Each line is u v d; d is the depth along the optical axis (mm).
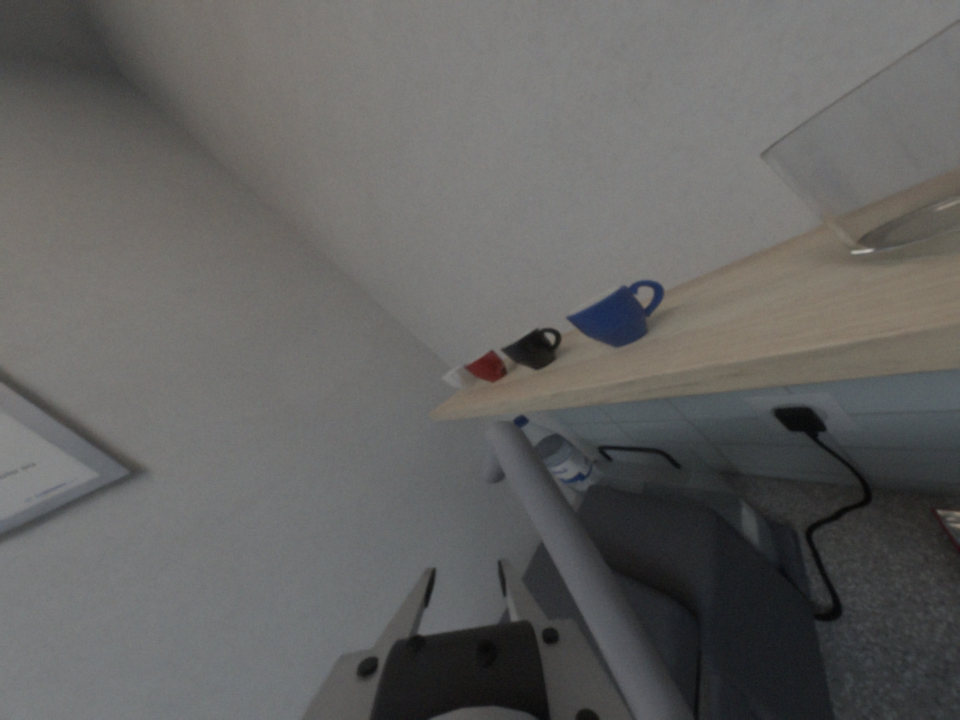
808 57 175
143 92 684
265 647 412
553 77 247
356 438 602
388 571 530
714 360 125
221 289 590
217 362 532
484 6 240
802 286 143
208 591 407
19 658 315
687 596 209
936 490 308
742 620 208
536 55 243
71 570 356
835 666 243
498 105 286
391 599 514
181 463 449
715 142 221
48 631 331
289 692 405
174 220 601
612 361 201
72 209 517
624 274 337
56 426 393
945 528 236
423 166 387
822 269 148
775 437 374
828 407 306
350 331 704
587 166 280
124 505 401
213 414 495
